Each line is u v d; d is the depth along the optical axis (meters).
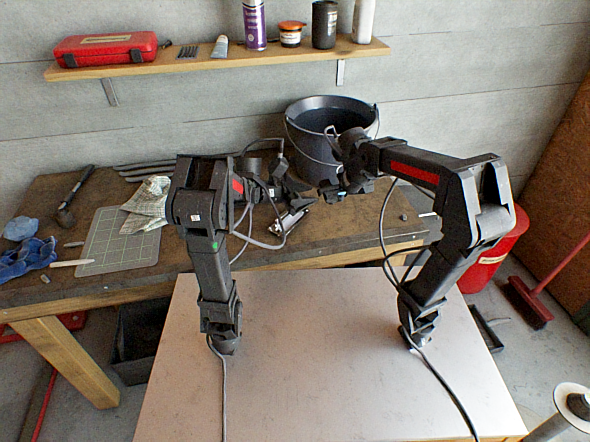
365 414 0.650
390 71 1.324
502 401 0.665
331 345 0.754
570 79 1.522
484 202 0.507
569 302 1.760
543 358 1.612
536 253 1.917
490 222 0.482
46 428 1.414
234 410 0.658
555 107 1.608
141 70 0.958
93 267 0.952
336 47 1.069
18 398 1.503
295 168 1.315
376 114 1.145
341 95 1.267
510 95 1.511
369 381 0.696
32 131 1.196
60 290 0.897
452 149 1.646
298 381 0.697
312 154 1.136
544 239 1.852
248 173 0.806
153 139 1.305
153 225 1.062
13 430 1.409
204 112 1.278
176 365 0.724
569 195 1.676
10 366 1.610
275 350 0.747
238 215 1.114
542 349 1.645
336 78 1.298
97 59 0.943
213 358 0.735
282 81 1.263
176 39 1.102
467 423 0.637
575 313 1.729
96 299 0.955
